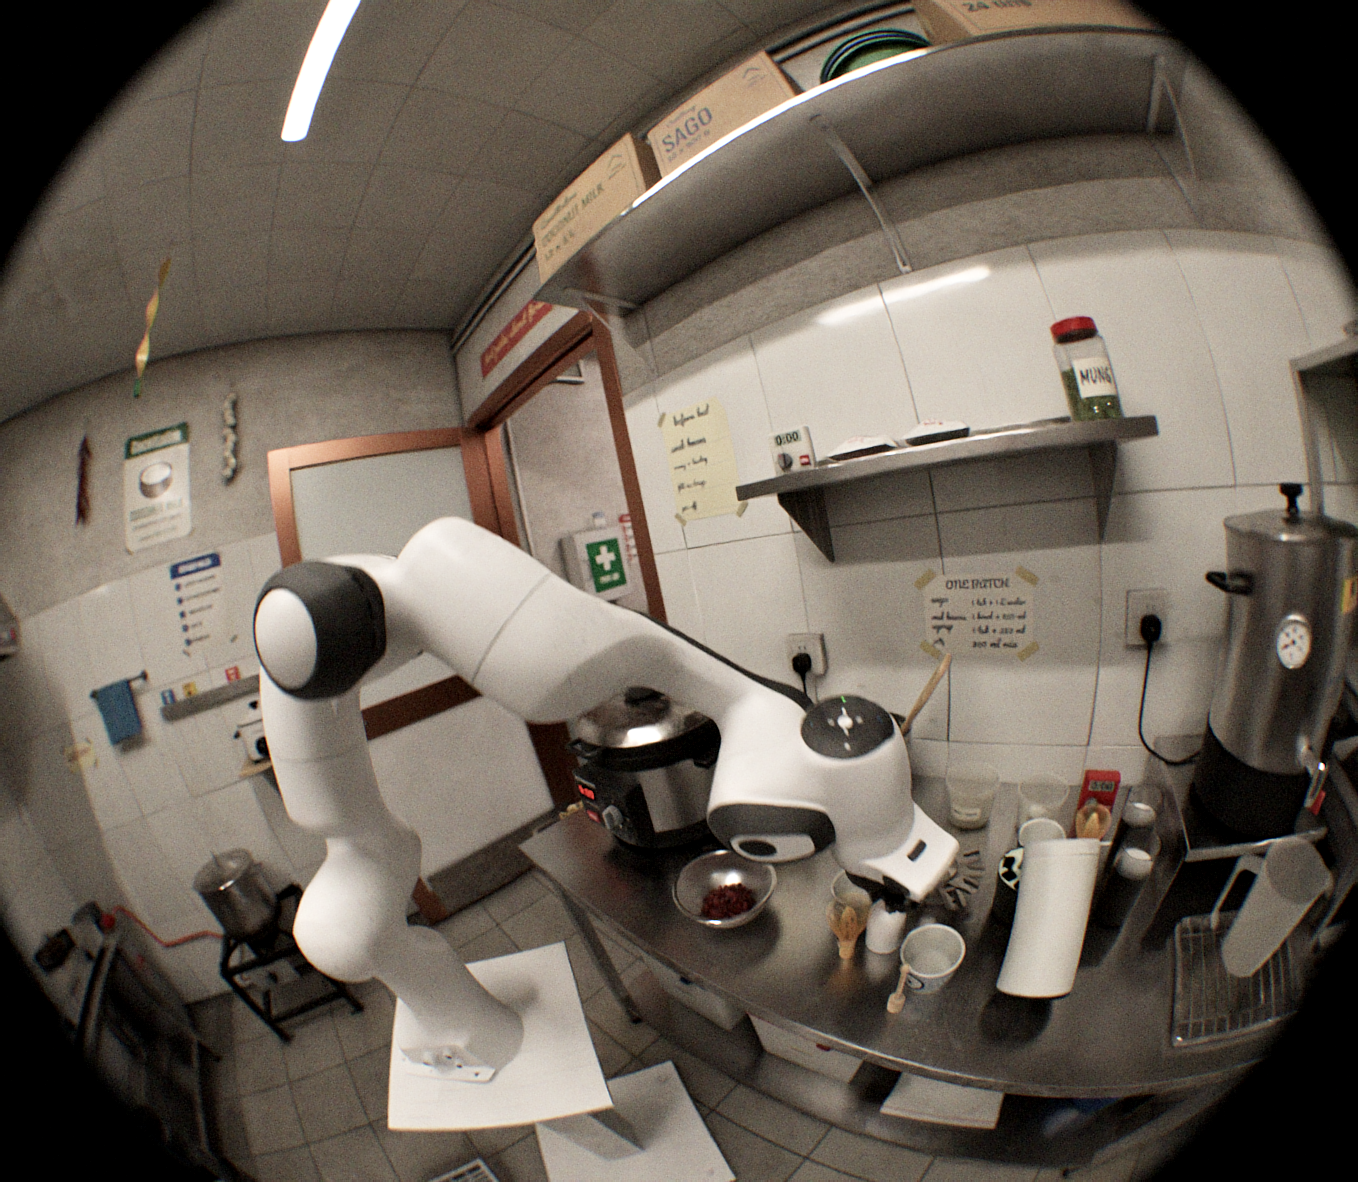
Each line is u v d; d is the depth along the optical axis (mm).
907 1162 283
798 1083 561
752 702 407
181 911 631
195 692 930
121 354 499
